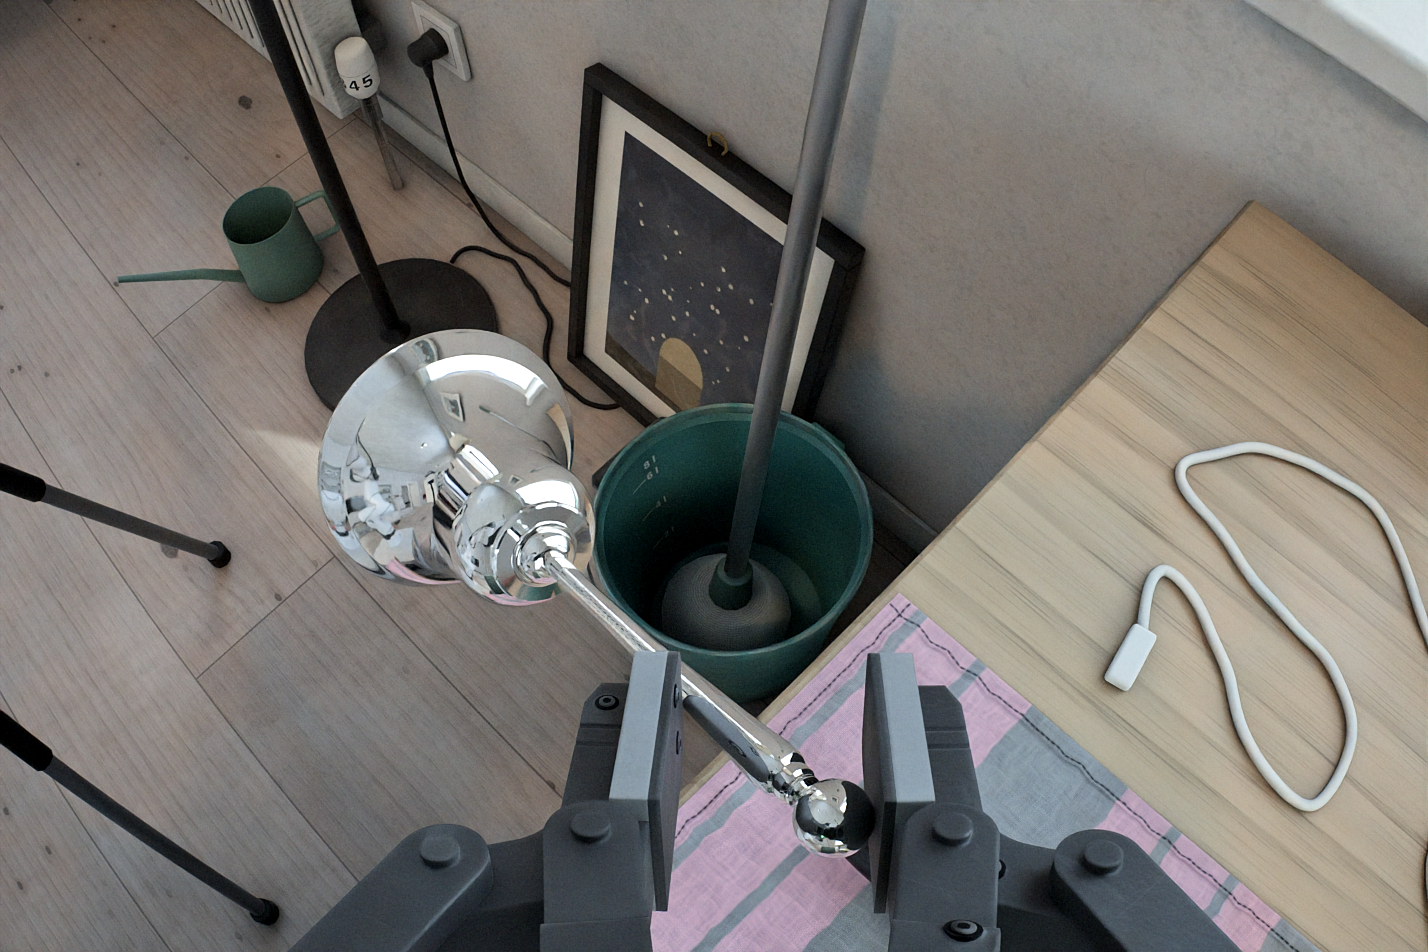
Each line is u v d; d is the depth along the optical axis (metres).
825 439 1.101
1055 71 0.682
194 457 1.379
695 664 1.073
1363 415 0.532
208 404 1.416
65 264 1.539
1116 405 0.535
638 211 1.166
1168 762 0.455
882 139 0.860
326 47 1.351
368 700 1.232
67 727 1.209
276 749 1.204
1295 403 0.535
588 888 0.134
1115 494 0.513
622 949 0.119
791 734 0.464
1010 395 0.970
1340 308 0.563
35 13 1.848
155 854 1.142
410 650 1.260
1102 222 0.746
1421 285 0.574
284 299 1.483
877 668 0.176
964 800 0.154
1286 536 0.502
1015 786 0.451
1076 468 0.520
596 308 1.329
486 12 1.180
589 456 1.372
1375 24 0.471
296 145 1.629
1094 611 0.487
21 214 1.594
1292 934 0.416
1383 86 0.484
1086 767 0.454
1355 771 0.448
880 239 0.955
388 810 1.174
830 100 0.684
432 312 1.448
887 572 1.298
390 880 0.134
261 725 1.217
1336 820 0.439
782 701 0.471
